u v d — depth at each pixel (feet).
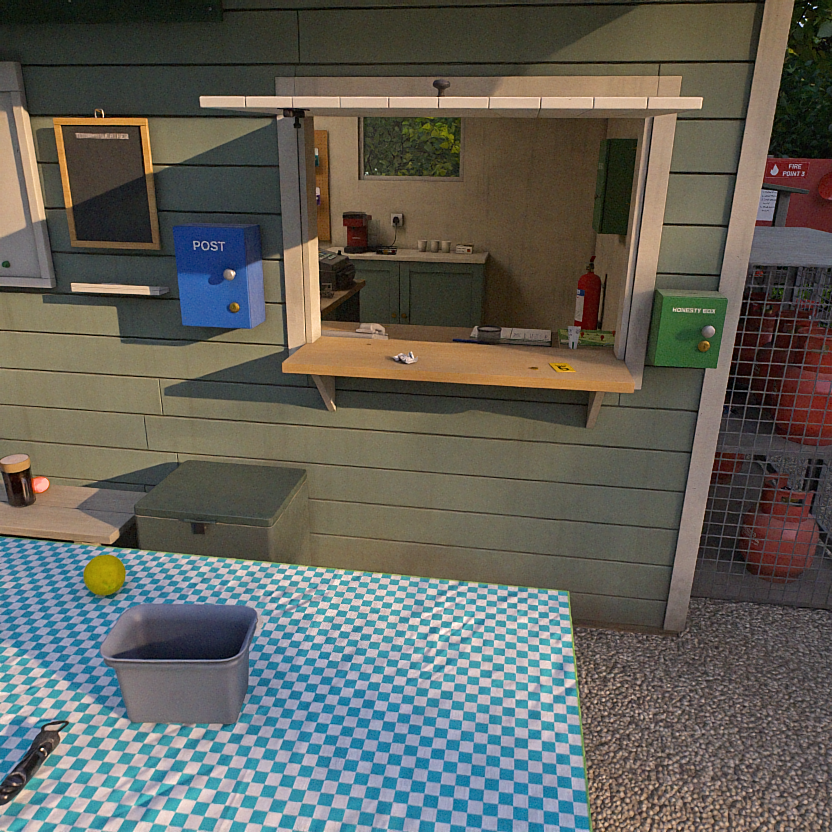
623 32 5.971
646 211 6.394
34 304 7.706
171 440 8.019
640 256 6.534
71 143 6.903
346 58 6.376
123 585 4.567
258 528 6.685
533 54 6.132
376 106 4.344
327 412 7.603
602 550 7.655
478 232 17.213
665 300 6.245
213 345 7.543
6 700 3.588
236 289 6.796
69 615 4.261
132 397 7.907
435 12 6.139
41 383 8.029
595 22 5.978
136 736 3.377
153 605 3.616
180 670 3.300
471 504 7.713
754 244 8.572
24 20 6.609
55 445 8.290
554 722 3.500
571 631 4.183
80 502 7.666
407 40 6.248
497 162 16.600
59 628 4.142
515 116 5.939
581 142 16.174
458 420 7.400
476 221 17.132
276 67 6.487
